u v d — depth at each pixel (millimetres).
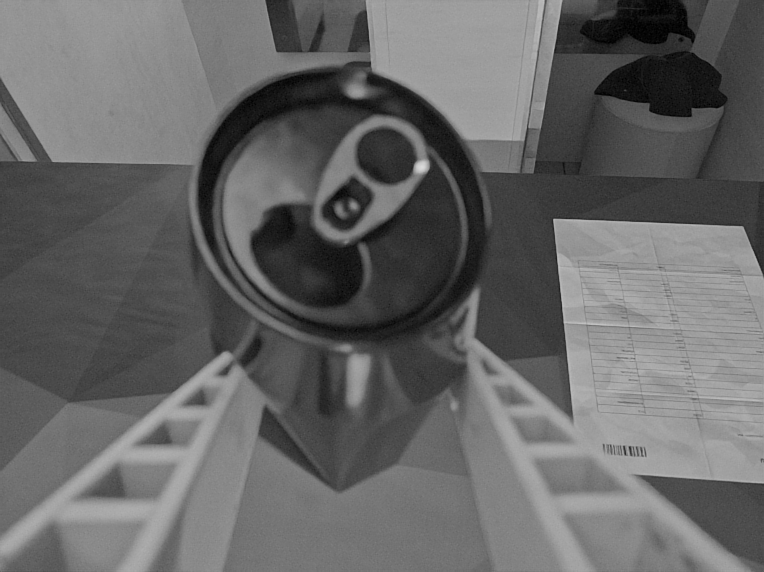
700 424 475
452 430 486
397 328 99
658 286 574
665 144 1511
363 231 98
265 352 95
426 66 692
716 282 573
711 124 1491
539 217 649
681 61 1434
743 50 1512
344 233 98
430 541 428
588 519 69
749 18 1483
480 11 633
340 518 443
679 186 670
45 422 512
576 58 1732
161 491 79
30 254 657
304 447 112
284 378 97
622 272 588
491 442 92
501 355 532
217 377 105
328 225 98
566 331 545
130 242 660
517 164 789
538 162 2039
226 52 1848
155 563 59
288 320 95
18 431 507
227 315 95
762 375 501
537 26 637
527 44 656
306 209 179
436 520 438
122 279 623
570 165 2019
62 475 478
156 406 517
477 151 780
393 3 637
